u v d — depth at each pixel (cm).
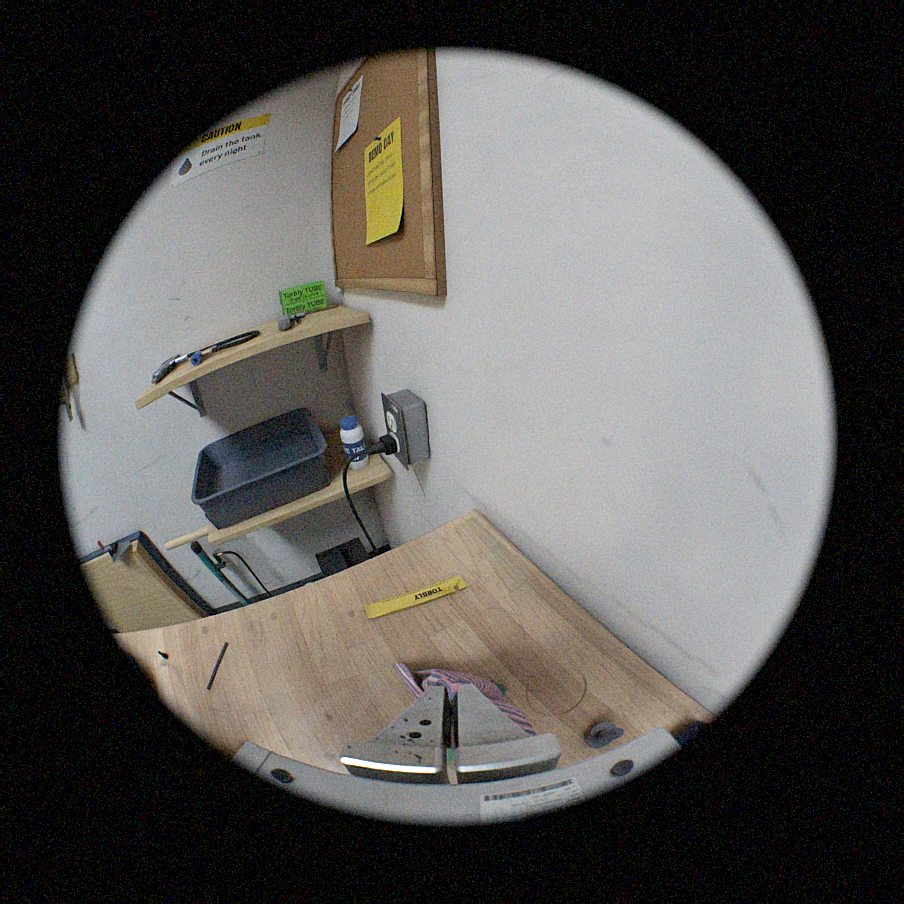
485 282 26.7
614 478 21.6
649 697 15.2
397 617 28.3
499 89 11.3
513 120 13.5
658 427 16.9
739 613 10.6
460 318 32.2
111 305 29.3
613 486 21.9
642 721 12.8
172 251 37.7
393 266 38.6
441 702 7.9
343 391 89.1
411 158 24.8
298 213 55.2
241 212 45.4
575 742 13.5
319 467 65.0
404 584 32.0
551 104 9.8
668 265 11.9
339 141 38.3
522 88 9.8
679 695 13.5
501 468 35.4
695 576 15.4
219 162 30.0
